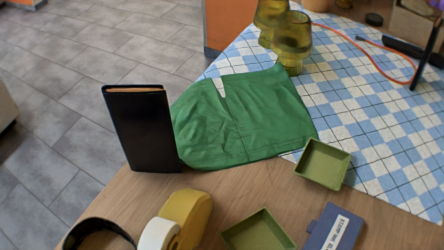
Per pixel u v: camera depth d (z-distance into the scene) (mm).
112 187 541
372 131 611
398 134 604
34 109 1980
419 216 478
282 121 629
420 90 697
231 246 458
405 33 849
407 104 663
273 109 651
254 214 485
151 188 540
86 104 1990
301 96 679
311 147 578
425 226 465
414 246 443
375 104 663
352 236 454
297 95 679
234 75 722
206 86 694
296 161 568
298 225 489
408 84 711
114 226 458
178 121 635
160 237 327
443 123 622
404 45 795
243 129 617
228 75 721
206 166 565
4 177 1599
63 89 2104
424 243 443
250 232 479
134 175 558
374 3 1023
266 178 550
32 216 1442
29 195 1527
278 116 638
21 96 2083
